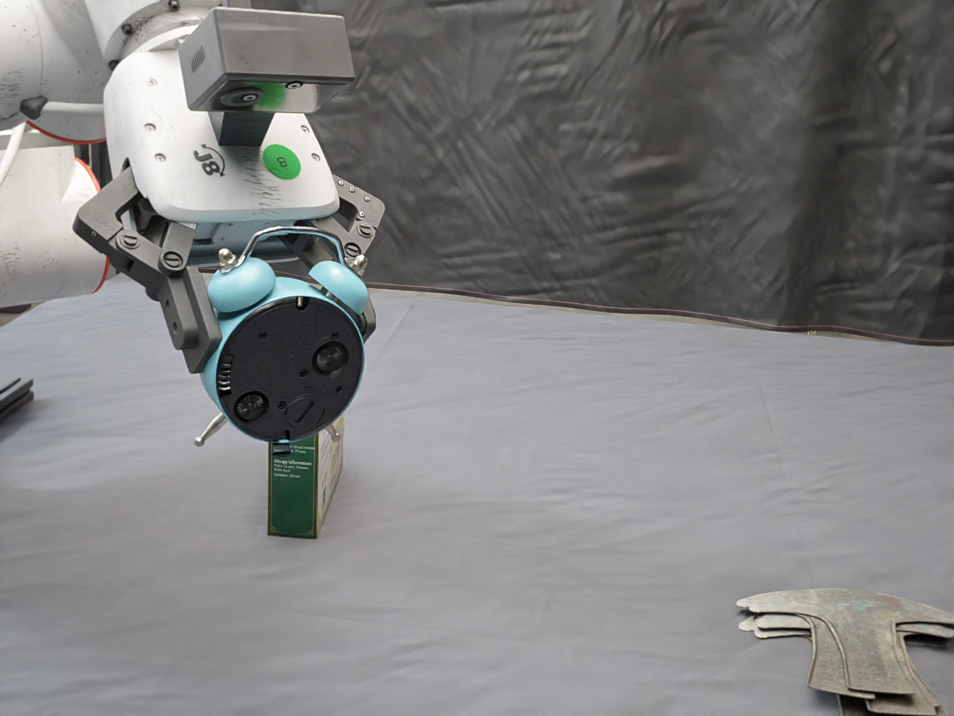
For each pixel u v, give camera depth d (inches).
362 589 32.84
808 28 53.95
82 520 35.63
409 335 54.18
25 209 36.88
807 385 51.01
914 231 56.12
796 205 56.31
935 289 56.66
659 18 55.10
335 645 30.17
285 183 23.53
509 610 32.27
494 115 57.58
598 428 44.98
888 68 54.59
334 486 38.45
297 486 34.85
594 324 57.50
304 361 22.17
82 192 38.34
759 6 54.47
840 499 40.29
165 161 22.44
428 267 60.59
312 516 35.13
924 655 31.40
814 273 57.57
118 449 40.58
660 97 56.25
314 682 28.63
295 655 29.65
